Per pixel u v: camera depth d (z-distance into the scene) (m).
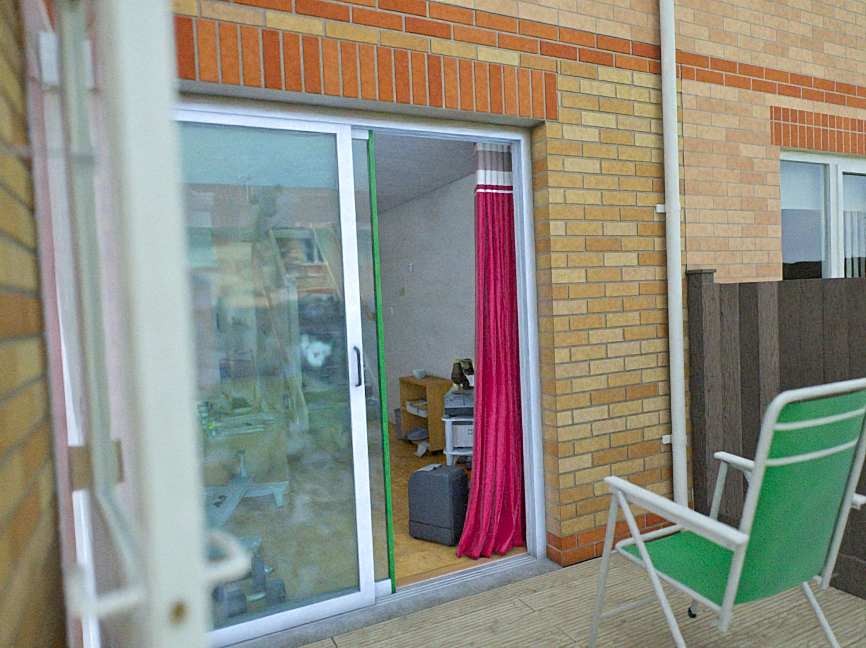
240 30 2.126
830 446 1.605
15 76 1.020
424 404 5.004
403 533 3.308
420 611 2.471
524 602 2.505
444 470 3.165
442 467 3.223
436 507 3.125
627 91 2.922
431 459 4.814
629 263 2.950
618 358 2.935
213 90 2.153
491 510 3.011
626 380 2.957
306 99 2.293
